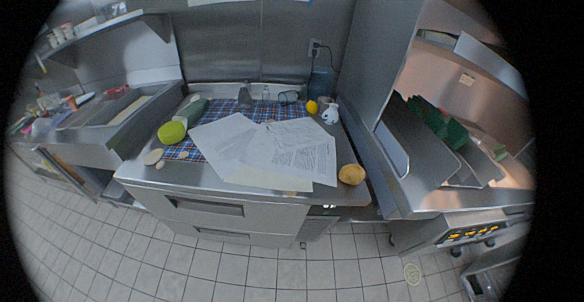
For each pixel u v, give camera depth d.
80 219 1.052
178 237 1.095
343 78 0.827
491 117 0.726
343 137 0.695
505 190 0.366
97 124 0.645
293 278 0.948
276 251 1.075
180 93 0.994
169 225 0.838
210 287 0.881
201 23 0.739
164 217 0.741
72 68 0.828
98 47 0.731
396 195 0.401
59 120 0.662
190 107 0.743
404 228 0.877
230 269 0.974
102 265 0.840
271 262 1.021
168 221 0.782
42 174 1.095
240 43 0.834
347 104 0.782
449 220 0.313
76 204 1.150
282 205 0.516
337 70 0.909
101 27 0.496
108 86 0.964
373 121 0.545
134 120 0.623
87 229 1.004
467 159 0.436
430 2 0.447
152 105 0.730
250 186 0.496
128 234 1.051
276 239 0.805
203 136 0.657
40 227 0.880
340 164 0.575
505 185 0.506
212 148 0.610
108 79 0.919
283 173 0.529
